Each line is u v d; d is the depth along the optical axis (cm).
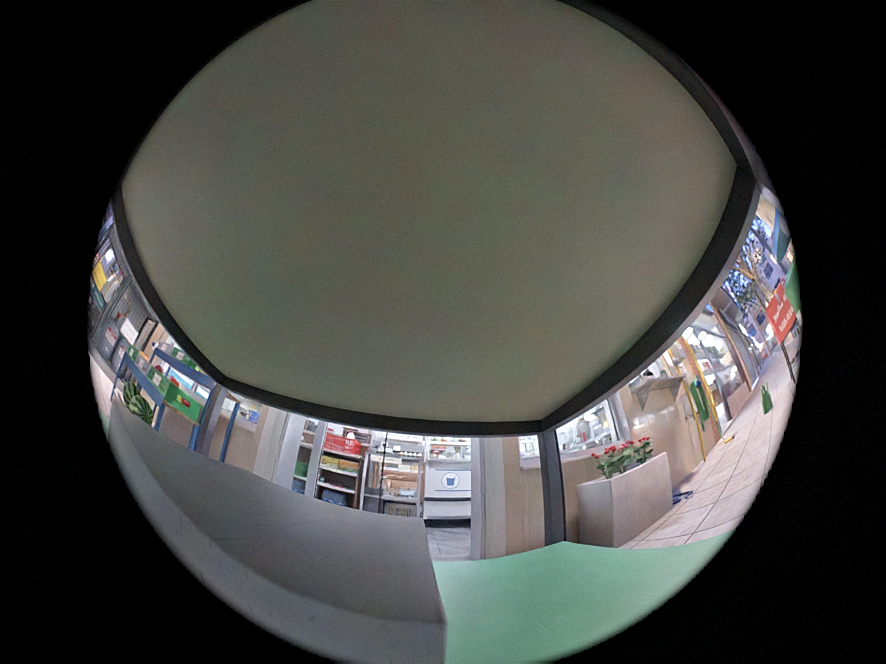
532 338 33.5
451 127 13.0
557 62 6.5
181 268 20.2
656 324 29.0
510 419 67.3
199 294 25.9
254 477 22.8
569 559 24.5
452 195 17.9
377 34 5.1
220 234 17.9
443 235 21.1
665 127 7.0
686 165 8.9
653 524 38.1
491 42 6.1
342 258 23.0
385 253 22.7
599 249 20.7
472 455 111.8
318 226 19.7
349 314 30.2
